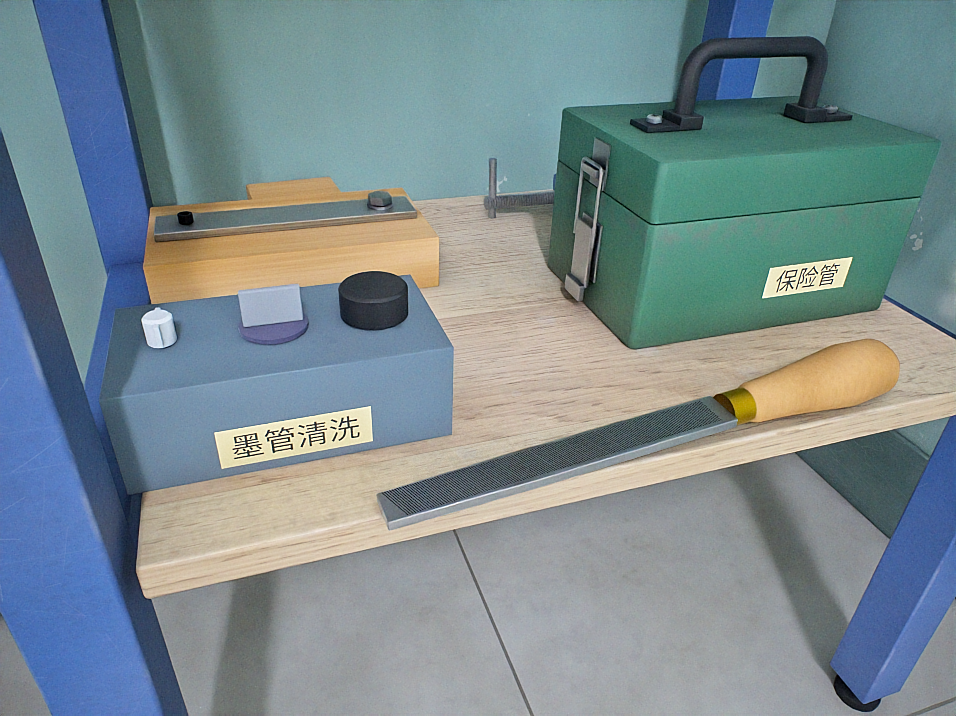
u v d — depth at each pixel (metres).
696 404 0.310
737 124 0.382
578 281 0.401
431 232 0.417
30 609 0.227
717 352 0.373
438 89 0.570
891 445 0.653
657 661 0.553
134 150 0.446
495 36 0.563
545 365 0.357
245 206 0.443
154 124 0.516
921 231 0.599
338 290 0.293
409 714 0.510
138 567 0.241
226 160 0.545
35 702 0.509
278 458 0.283
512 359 0.361
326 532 0.259
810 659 0.559
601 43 0.594
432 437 0.304
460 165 0.610
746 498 0.713
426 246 0.412
